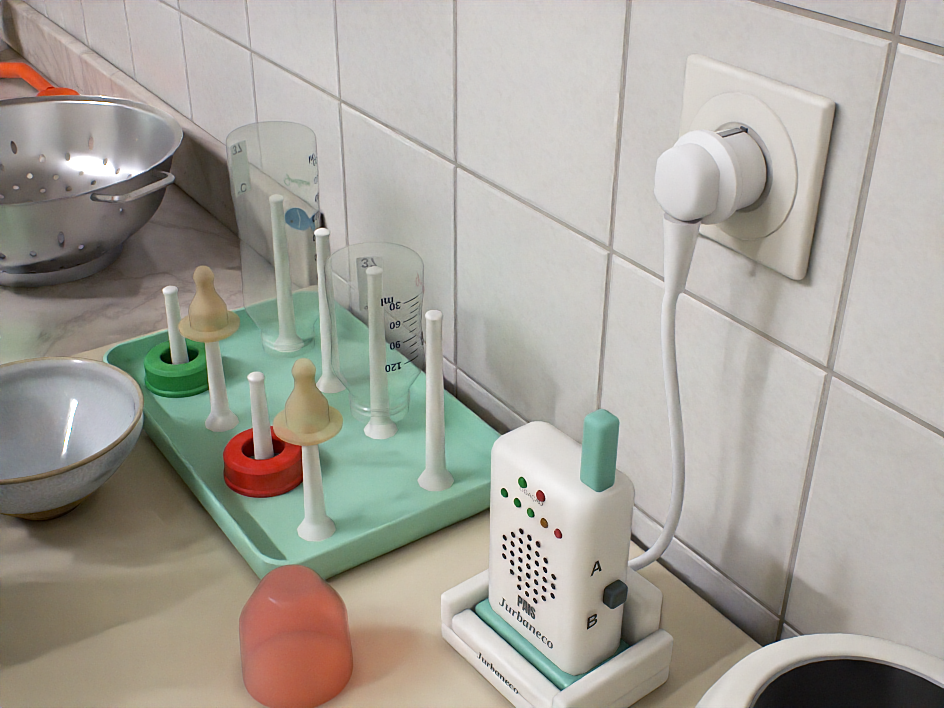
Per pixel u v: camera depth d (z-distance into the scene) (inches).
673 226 19.62
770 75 19.38
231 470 26.25
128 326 34.96
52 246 34.87
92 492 25.42
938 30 16.56
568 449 19.94
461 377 31.43
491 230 28.02
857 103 18.08
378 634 22.82
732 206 19.25
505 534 20.79
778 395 21.42
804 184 19.02
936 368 18.29
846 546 21.09
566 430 27.81
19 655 22.27
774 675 15.24
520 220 26.85
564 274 26.01
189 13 40.25
